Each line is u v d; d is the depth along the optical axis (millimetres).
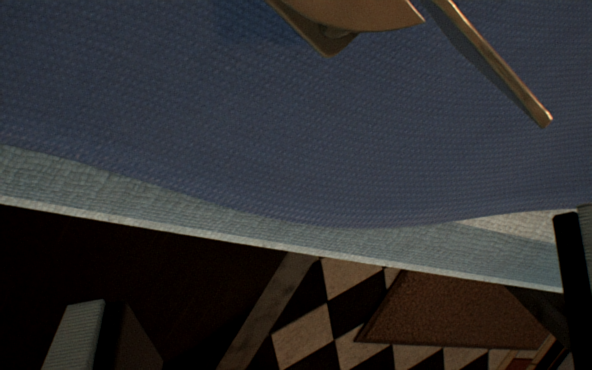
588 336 80
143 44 158
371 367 2023
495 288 2080
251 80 174
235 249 1224
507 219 237
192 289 1224
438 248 229
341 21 147
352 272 1823
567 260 86
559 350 2408
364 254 221
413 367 2104
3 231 1033
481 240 236
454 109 204
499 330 2184
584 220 88
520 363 2339
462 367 2212
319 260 1763
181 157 175
